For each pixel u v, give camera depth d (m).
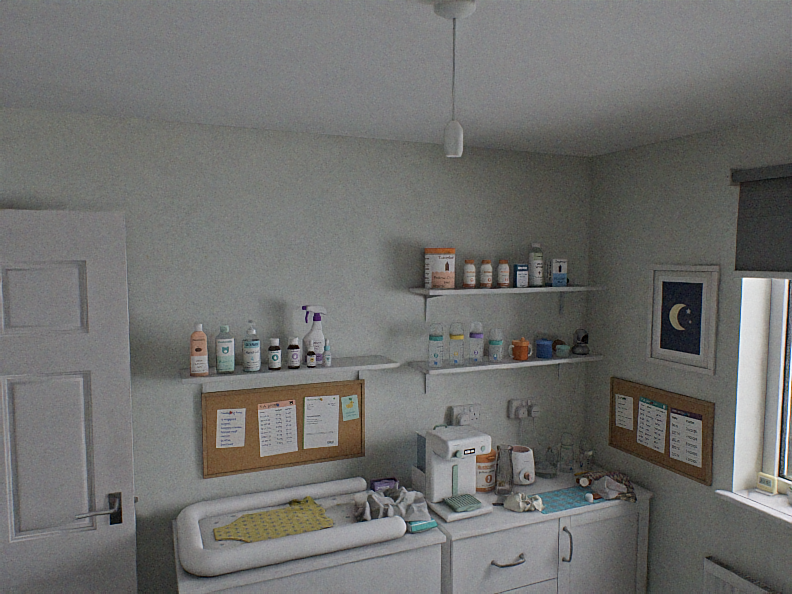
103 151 1.981
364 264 2.379
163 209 2.067
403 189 2.422
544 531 2.262
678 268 2.330
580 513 2.327
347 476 2.417
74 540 1.902
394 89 1.667
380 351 2.434
